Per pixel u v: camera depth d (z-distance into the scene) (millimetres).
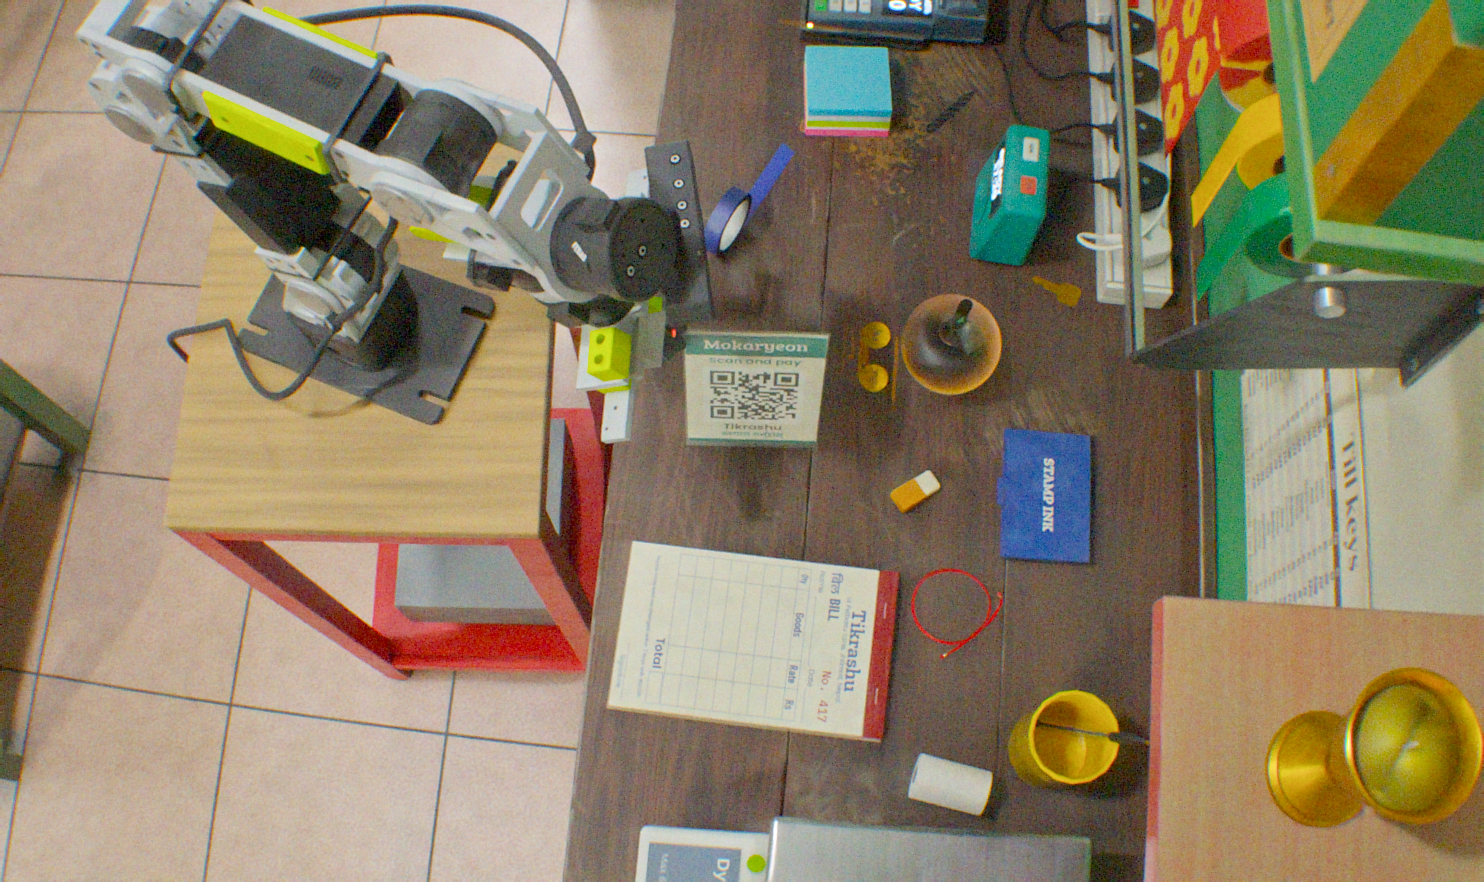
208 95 737
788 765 1028
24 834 1809
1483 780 535
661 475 1106
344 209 994
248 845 1815
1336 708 547
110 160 2199
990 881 893
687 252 828
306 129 738
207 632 1921
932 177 1203
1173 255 1179
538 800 1846
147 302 2104
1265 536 920
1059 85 1239
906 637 1062
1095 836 1008
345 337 1078
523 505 1111
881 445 1116
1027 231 1105
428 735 1875
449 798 1845
